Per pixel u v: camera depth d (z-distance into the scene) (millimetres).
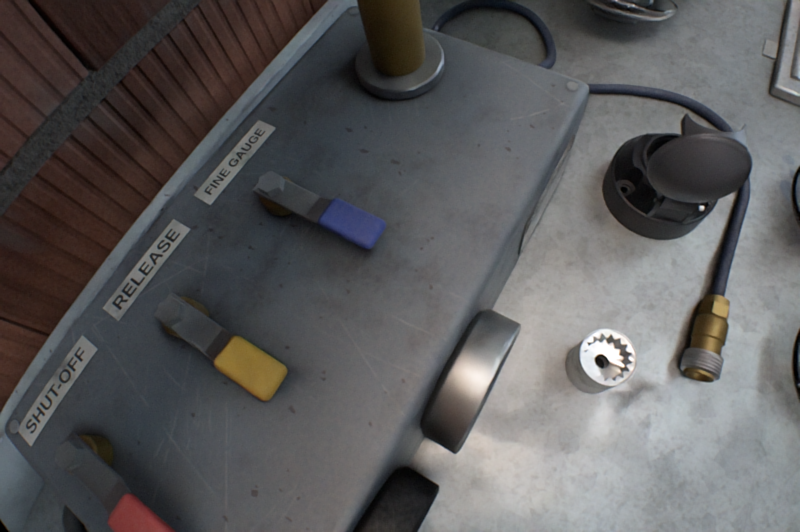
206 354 182
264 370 171
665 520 242
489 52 270
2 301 238
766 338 284
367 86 256
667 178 255
